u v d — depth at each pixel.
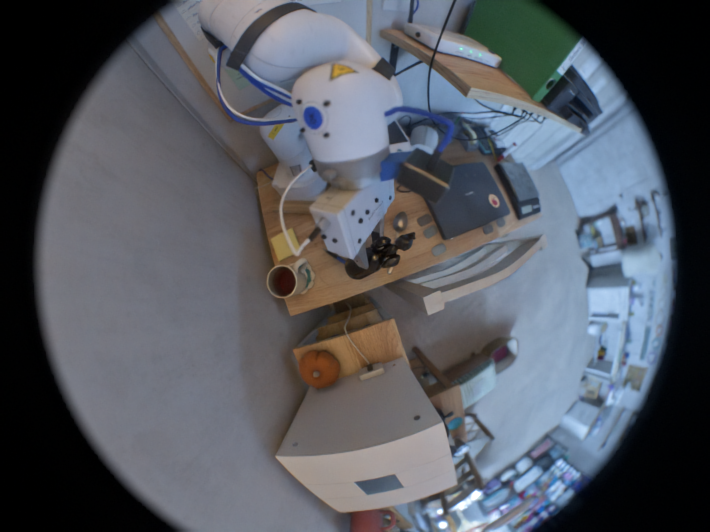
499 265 0.342
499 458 0.926
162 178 0.160
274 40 0.054
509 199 0.527
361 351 0.425
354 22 0.145
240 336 0.282
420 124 0.542
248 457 0.132
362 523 0.103
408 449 0.158
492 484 0.694
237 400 0.194
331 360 0.385
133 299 0.096
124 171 0.080
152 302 0.124
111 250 0.072
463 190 0.503
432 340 1.184
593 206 0.924
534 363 1.104
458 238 0.513
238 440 0.142
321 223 0.164
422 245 0.512
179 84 0.127
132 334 0.081
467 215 0.494
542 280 1.203
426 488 0.139
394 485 0.191
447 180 0.125
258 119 0.146
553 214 1.276
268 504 0.077
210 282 0.252
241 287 0.346
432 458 0.153
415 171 0.126
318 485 0.147
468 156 0.548
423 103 0.462
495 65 0.135
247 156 0.477
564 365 1.055
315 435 0.208
